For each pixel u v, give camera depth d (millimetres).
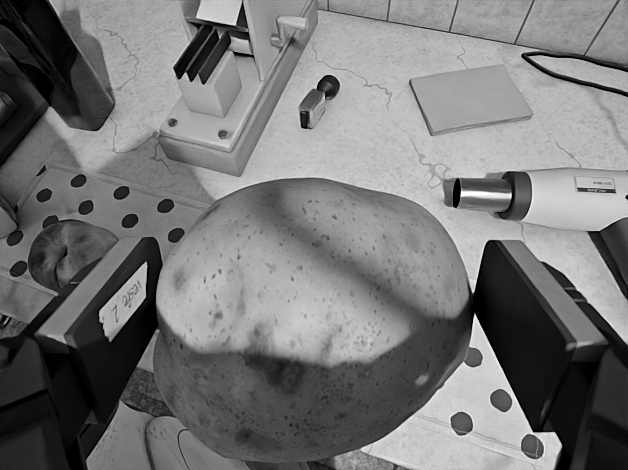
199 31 488
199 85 480
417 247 91
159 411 1260
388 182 535
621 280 460
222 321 82
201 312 83
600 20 569
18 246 516
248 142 540
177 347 86
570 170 451
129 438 177
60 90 527
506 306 86
